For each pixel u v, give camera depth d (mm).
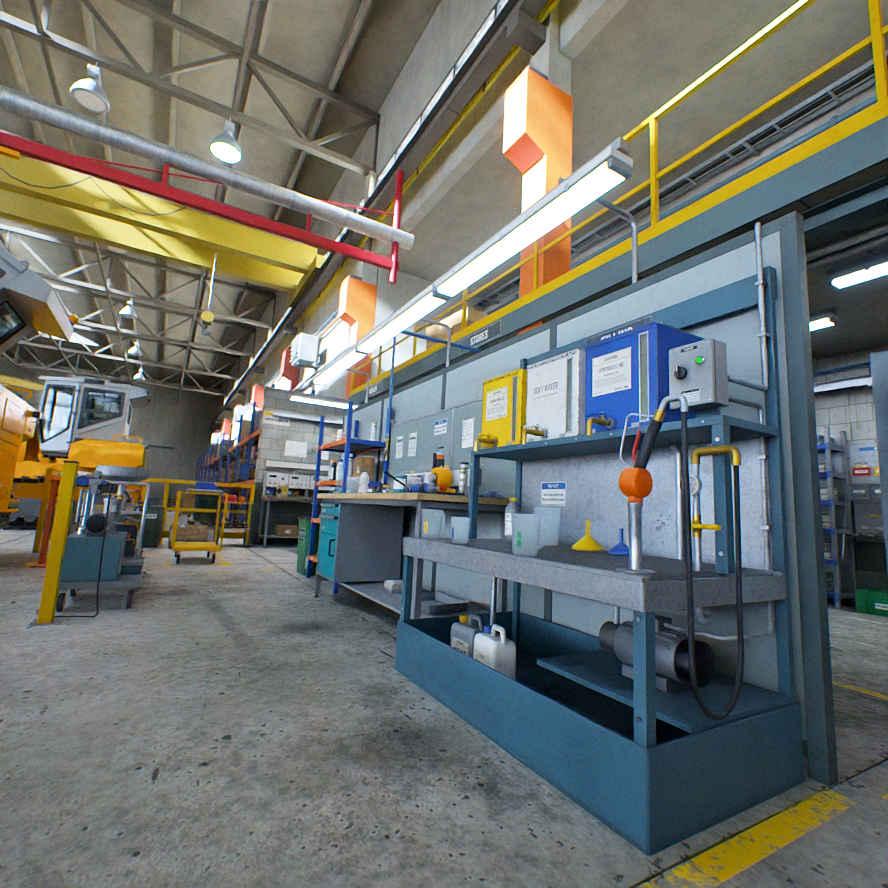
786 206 3070
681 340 1920
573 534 2520
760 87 6020
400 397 4831
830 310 4446
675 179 7715
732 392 1964
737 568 1419
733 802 1364
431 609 2923
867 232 3111
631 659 1710
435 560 2226
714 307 2016
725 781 1356
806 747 1608
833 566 5027
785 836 1283
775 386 1748
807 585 1659
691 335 1959
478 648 2133
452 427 3792
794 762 1542
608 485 2360
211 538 7740
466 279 2991
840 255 3361
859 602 4871
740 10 5130
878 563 5048
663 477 2106
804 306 1792
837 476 5229
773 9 5104
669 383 1715
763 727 1475
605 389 2029
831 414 5563
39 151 5721
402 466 4505
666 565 1679
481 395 3564
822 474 5210
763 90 6059
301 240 7275
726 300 1975
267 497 8518
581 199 2181
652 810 1199
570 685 2246
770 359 1773
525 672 2398
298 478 9261
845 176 2785
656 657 1617
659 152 7166
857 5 5023
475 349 5463
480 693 1821
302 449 9603
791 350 1790
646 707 1243
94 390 10750
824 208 3048
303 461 9594
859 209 2847
